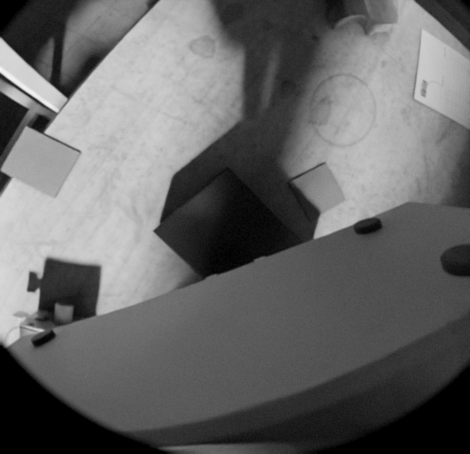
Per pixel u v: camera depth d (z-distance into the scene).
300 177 0.220
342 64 0.238
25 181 0.176
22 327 0.144
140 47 0.201
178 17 0.209
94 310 0.181
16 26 0.943
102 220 0.187
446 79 0.266
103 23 1.030
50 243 0.178
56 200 0.181
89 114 0.190
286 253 0.059
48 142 0.181
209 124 0.208
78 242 0.182
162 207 0.197
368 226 0.052
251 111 0.216
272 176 0.216
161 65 0.203
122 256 0.188
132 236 0.191
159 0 0.208
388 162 0.241
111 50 0.197
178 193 0.200
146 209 0.194
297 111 0.225
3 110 0.925
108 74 0.194
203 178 0.204
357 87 0.240
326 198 0.224
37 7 0.967
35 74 0.354
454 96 0.266
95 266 0.184
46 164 0.180
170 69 0.205
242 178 0.211
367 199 0.233
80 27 1.008
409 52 0.258
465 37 1.500
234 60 0.216
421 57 0.260
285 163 0.219
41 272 0.175
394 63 0.252
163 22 0.206
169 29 0.207
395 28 0.257
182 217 0.172
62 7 0.994
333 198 0.225
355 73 0.240
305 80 0.229
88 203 0.186
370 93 0.242
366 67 0.244
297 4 0.233
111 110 0.193
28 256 0.174
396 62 0.253
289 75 0.226
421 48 0.261
